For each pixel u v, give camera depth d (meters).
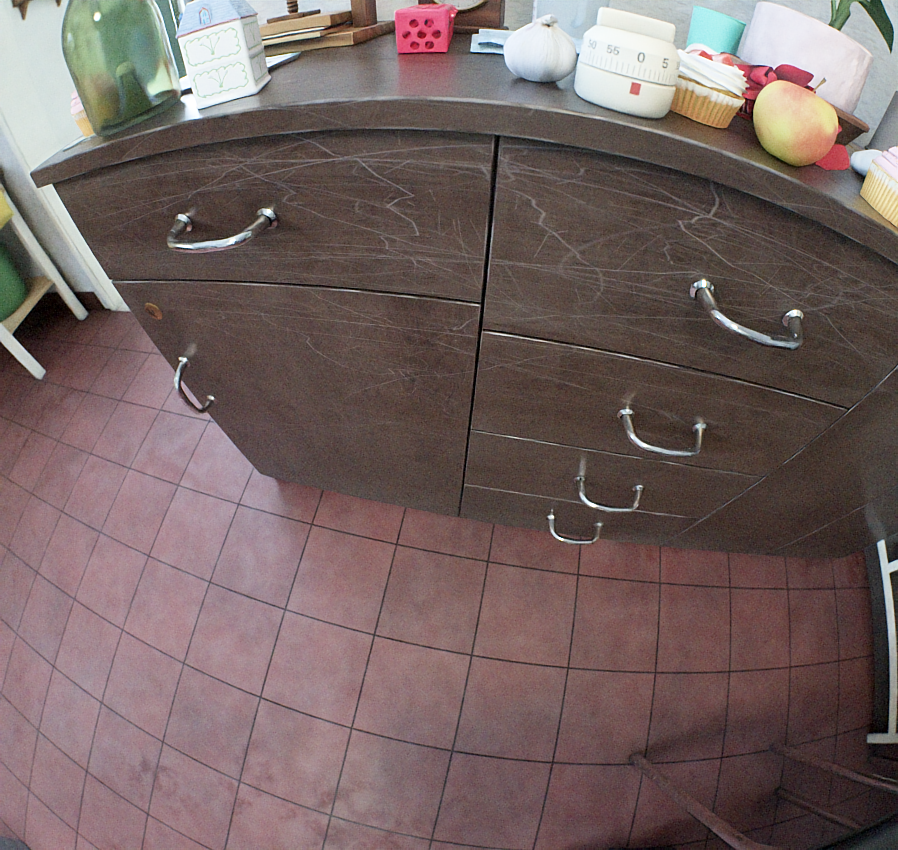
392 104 0.195
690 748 0.569
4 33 0.404
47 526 0.828
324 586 0.793
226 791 0.538
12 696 0.549
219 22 0.174
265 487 0.915
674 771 0.546
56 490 0.891
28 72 0.566
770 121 0.160
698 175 0.187
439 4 0.351
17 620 0.668
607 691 0.661
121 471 0.932
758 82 0.196
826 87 0.199
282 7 0.462
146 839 0.435
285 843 0.487
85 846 0.376
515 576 0.803
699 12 0.283
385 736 0.629
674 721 0.608
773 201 0.179
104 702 0.603
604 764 0.577
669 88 0.167
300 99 0.201
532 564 0.815
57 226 0.942
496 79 0.219
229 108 0.210
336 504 0.894
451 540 0.848
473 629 0.746
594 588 0.780
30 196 0.838
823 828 0.361
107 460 0.949
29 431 1.004
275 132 0.217
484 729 0.635
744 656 0.660
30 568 0.755
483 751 0.611
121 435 0.995
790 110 0.143
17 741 0.483
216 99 0.222
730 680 0.636
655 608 0.746
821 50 0.175
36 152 0.739
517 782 0.572
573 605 0.764
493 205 0.274
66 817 0.408
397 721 0.646
